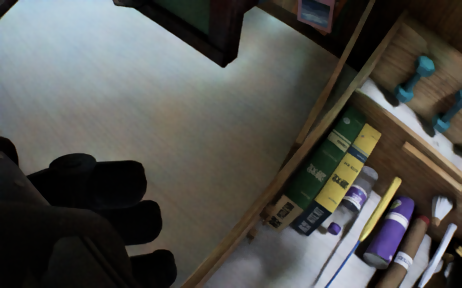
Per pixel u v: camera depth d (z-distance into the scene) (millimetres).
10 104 965
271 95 1092
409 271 818
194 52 1152
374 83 1154
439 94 983
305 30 1269
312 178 666
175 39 1176
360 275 806
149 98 1035
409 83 1002
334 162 691
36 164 876
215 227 858
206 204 887
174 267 111
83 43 1128
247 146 988
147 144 955
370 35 1132
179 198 886
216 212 879
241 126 1020
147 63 1106
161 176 911
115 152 930
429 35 915
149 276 105
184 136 982
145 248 807
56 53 1094
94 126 963
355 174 697
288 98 1094
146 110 1012
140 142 955
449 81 922
